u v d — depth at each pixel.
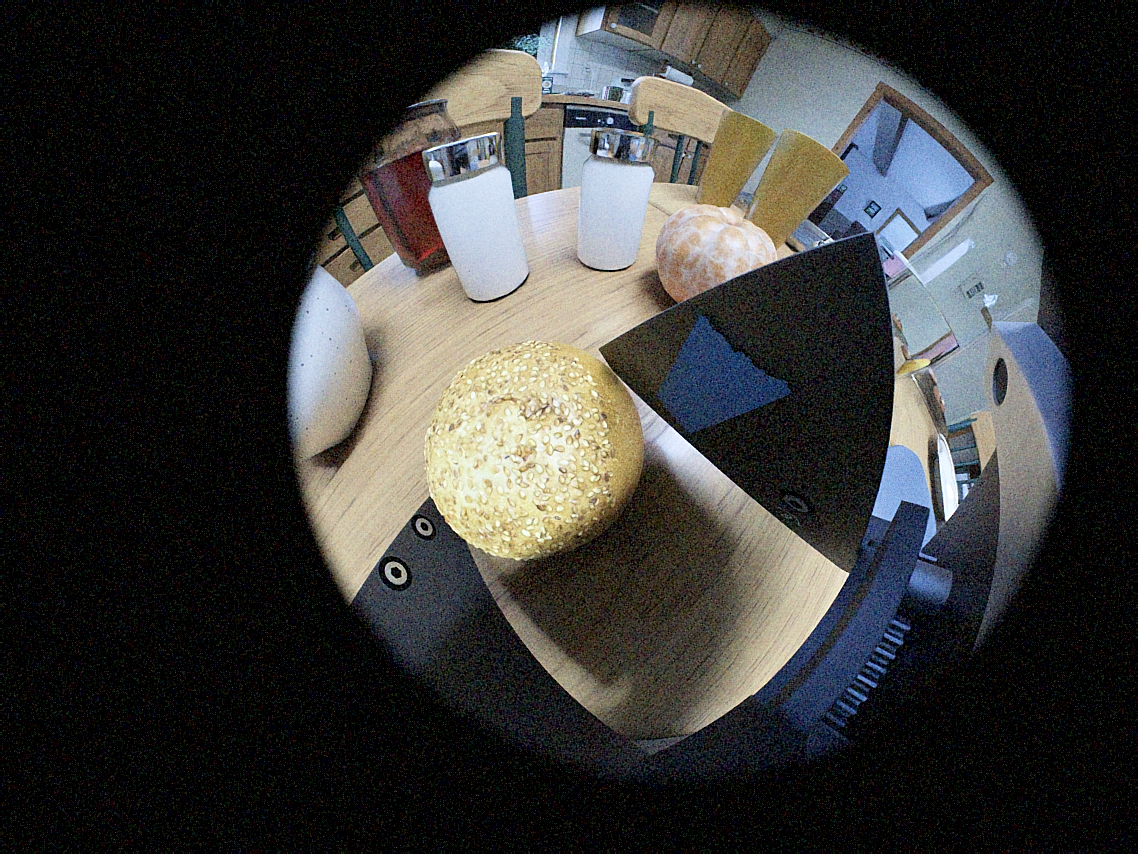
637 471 0.062
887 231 2.919
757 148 0.139
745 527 0.082
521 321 0.085
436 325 0.067
